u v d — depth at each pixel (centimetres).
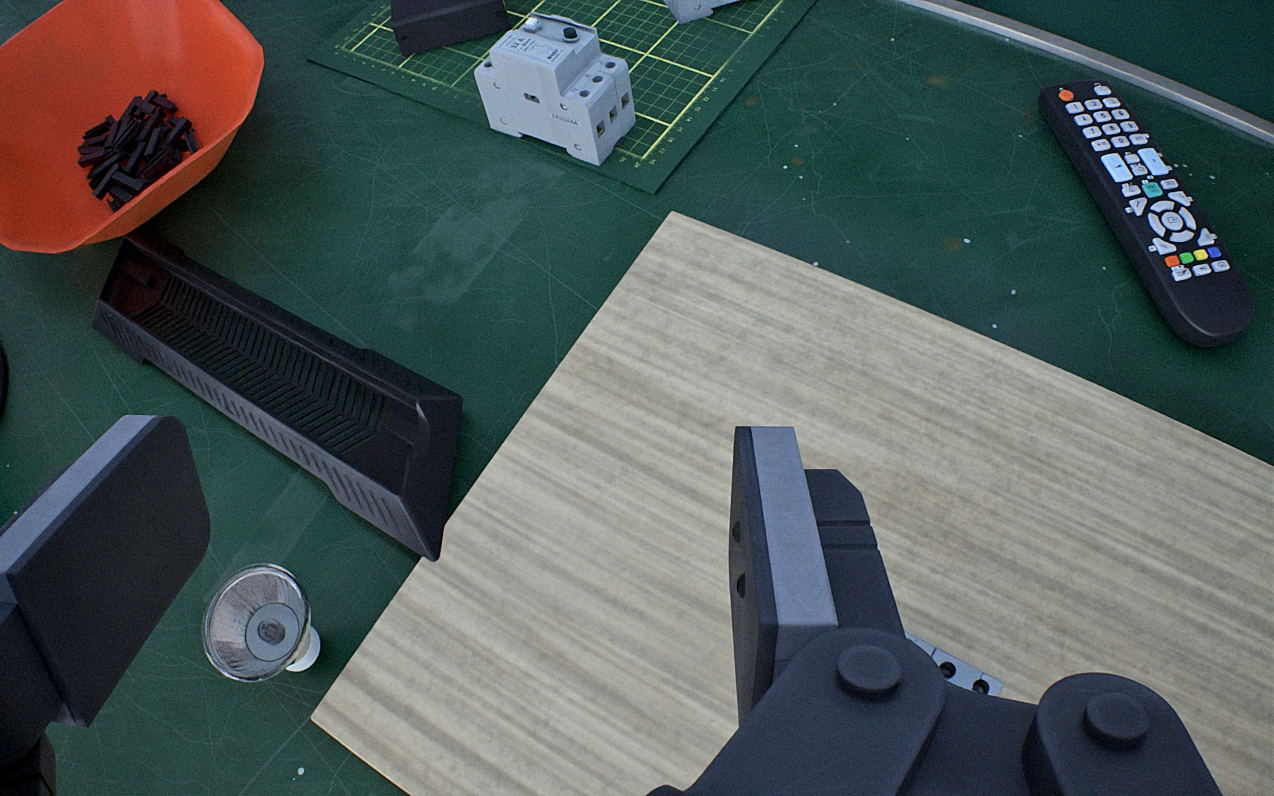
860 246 45.3
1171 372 39.2
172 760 35.4
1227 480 34.2
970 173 47.1
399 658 35.2
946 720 6.5
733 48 54.3
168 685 37.4
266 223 51.9
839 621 7.7
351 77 58.3
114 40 59.1
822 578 7.6
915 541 35.1
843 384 39.2
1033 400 37.6
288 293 48.7
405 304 47.1
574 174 50.4
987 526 34.9
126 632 9.5
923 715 6.0
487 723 33.4
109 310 48.0
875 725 5.9
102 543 9.1
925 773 6.1
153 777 35.1
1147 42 51.4
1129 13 53.1
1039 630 32.4
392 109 55.8
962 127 48.9
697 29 55.7
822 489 9.7
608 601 35.5
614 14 57.6
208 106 57.4
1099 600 32.6
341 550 40.0
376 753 33.2
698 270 43.5
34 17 73.1
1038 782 5.7
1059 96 46.8
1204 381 38.7
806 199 47.4
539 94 47.6
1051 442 36.4
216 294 47.5
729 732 32.2
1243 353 39.1
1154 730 5.6
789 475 9.2
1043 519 34.7
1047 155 47.1
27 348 49.7
